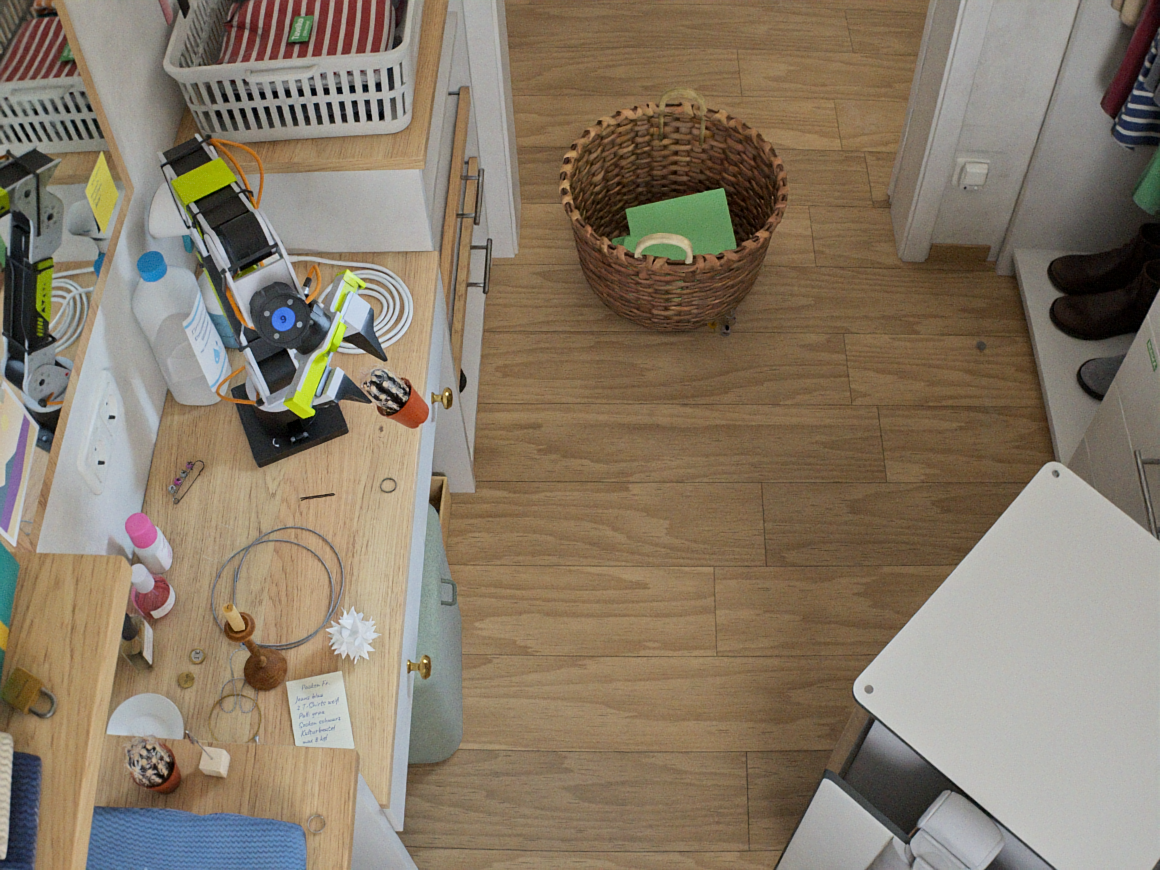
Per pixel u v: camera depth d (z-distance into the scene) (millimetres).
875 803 1681
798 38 3381
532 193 3083
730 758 2331
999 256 2900
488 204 2820
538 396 2768
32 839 793
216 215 1406
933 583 2510
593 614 2494
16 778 808
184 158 1526
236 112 1788
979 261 2943
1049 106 2487
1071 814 1384
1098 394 2595
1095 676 1475
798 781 2303
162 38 1783
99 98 1561
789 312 2875
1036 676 1479
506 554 2568
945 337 2832
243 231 1360
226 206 1416
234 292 1347
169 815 1268
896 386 2763
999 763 1423
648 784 2309
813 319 2864
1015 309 2872
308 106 1786
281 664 1624
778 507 2611
